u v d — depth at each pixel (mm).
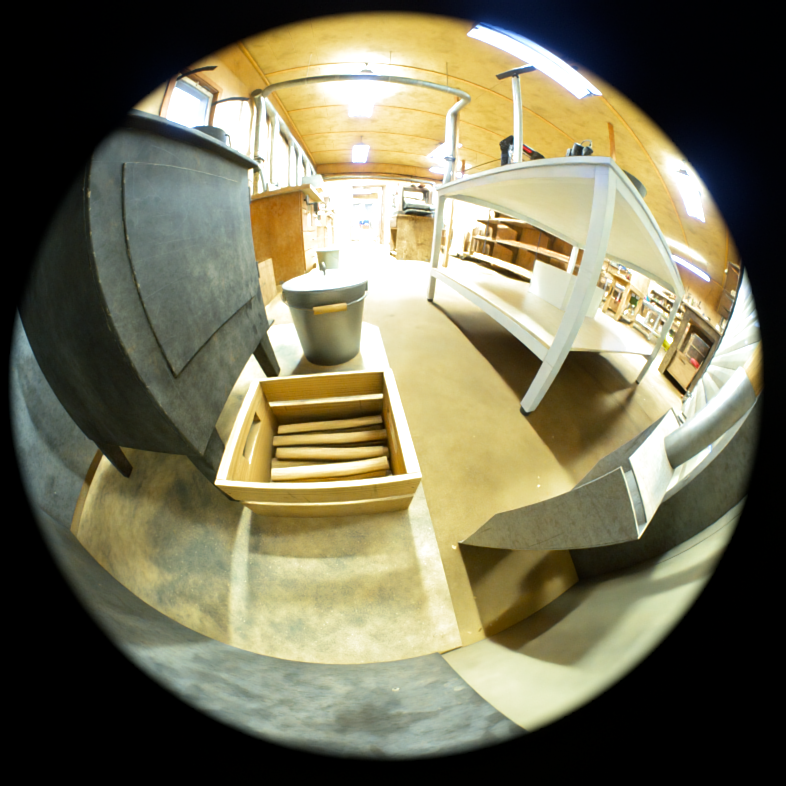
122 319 94
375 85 627
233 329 355
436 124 1685
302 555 279
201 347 253
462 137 1988
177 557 193
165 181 73
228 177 200
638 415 538
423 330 946
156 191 70
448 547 306
